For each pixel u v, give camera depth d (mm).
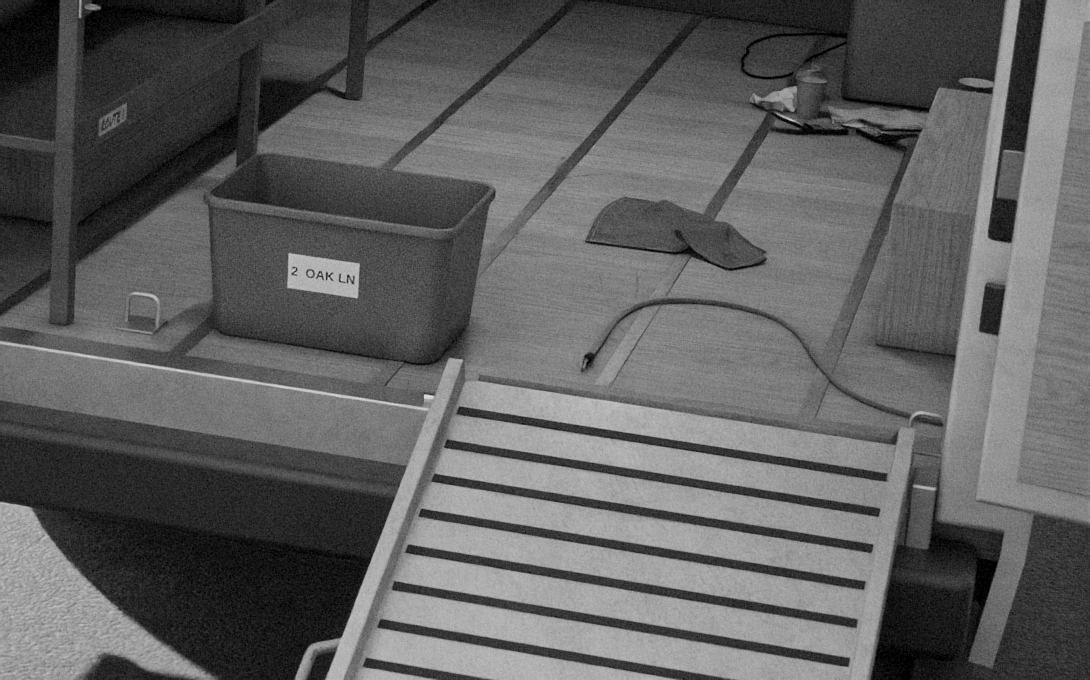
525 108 5858
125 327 4290
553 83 6096
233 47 4891
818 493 3924
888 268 4488
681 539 3862
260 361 4206
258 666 4513
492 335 4416
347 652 3667
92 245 4684
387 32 6433
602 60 6353
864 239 5125
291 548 4081
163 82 4550
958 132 4939
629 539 3863
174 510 4102
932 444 4097
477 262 4413
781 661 3696
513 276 4724
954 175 4647
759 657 3701
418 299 4210
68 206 4226
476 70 6152
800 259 4966
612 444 4002
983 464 3840
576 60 6330
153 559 4883
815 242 5078
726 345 4468
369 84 5943
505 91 5987
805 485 3936
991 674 4723
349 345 4263
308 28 6410
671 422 4034
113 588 4753
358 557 4060
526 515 3900
